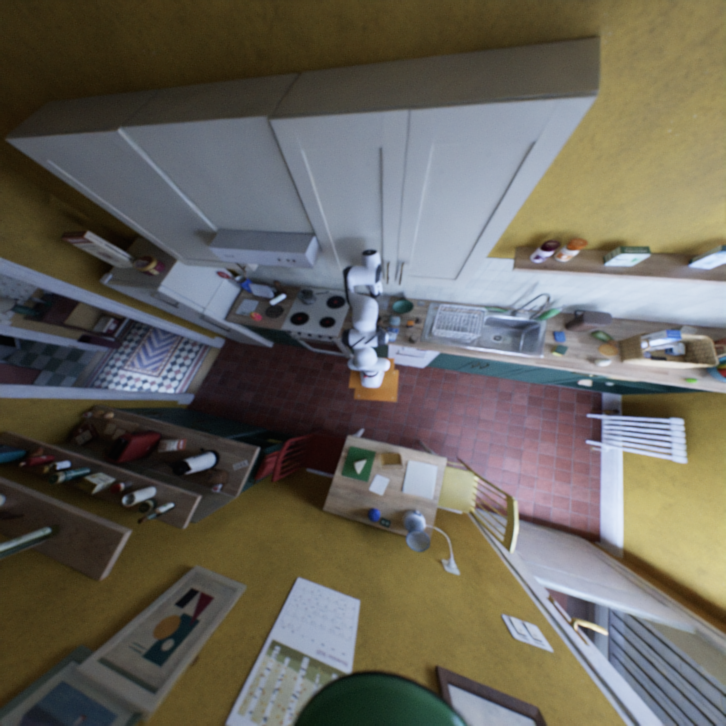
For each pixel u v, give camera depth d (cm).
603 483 183.3
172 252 128.2
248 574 86.0
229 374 270.0
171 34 57.7
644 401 173.2
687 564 127.8
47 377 308.8
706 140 58.0
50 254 136.4
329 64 57.6
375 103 49.5
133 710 47.2
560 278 117.4
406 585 95.6
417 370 239.1
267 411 247.2
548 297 115.9
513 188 58.7
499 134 48.4
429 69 51.2
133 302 183.7
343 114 50.2
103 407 173.2
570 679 70.8
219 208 88.3
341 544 113.8
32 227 127.6
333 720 29.2
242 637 64.8
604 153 64.5
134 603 68.2
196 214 92.4
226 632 65.3
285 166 66.1
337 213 78.5
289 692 54.9
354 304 81.5
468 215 69.5
